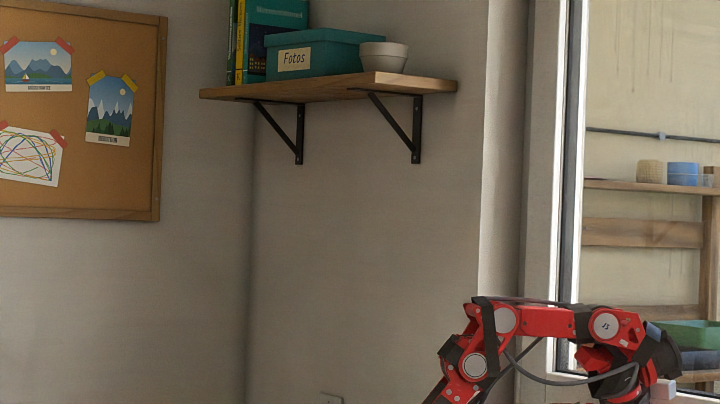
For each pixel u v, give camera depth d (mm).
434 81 2579
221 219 3160
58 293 2924
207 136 3135
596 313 1936
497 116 2568
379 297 2791
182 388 3106
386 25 2808
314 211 2995
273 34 2808
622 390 1961
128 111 3002
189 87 3105
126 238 3017
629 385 1938
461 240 2589
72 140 2926
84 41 2939
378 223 2804
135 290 3032
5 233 2852
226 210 3168
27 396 2886
